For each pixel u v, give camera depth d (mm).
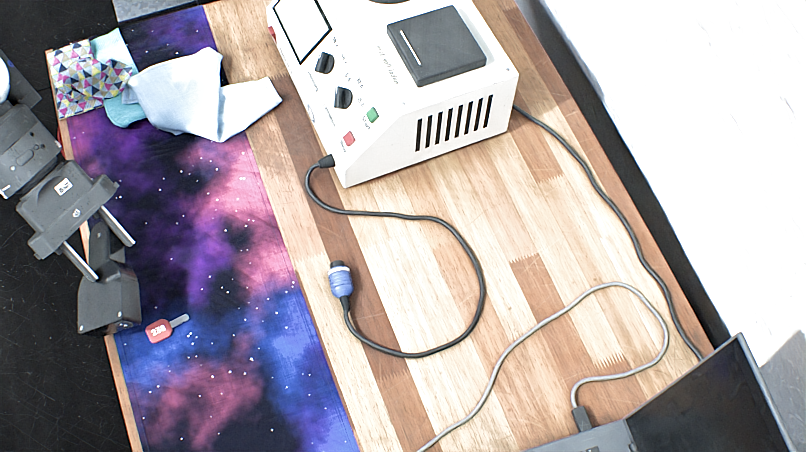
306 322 1084
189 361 1054
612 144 1375
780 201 907
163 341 1066
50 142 972
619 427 1011
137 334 1069
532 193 1183
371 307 1097
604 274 1126
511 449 1013
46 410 1867
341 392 1042
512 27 1326
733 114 939
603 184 1193
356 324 1085
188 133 1216
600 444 1001
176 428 1013
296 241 1139
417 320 1090
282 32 1231
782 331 1022
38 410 1866
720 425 868
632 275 1127
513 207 1172
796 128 793
